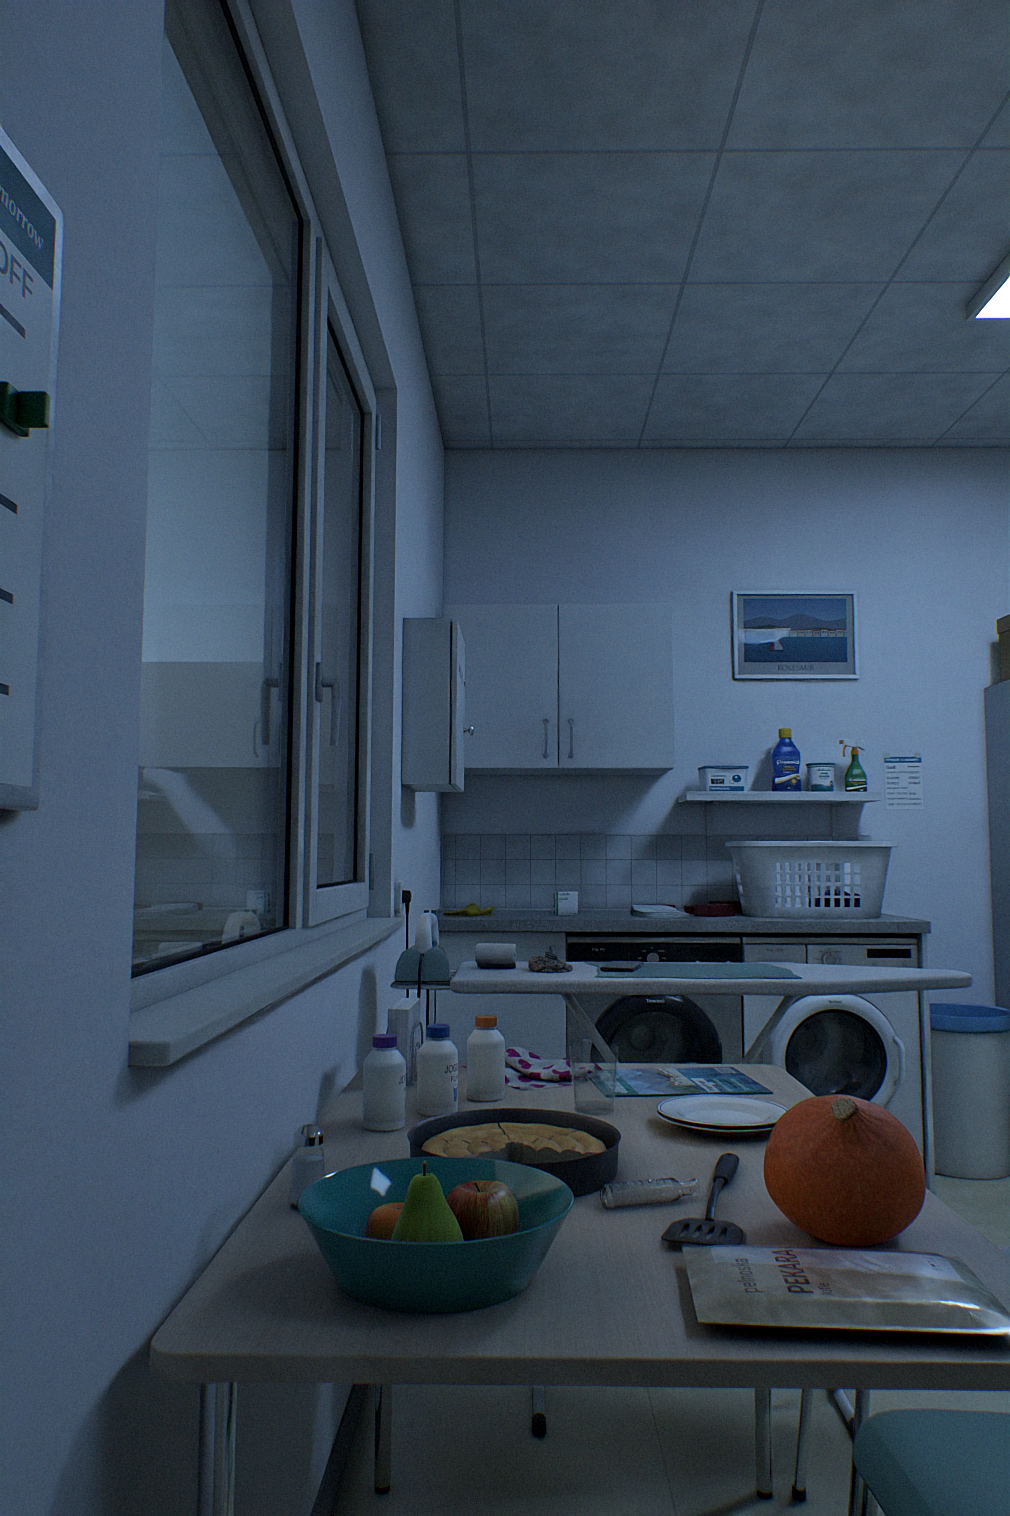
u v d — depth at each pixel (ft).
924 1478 3.936
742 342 11.577
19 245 2.257
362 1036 7.375
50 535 2.521
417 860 11.120
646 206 9.152
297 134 6.023
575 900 12.979
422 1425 7.042
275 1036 4.803
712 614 14.407
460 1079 6.183
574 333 11.388
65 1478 2.612
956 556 14.422
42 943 2.483
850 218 9.315
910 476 14.532
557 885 14.086
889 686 14.279
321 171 6.349
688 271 10.170
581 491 14.591
